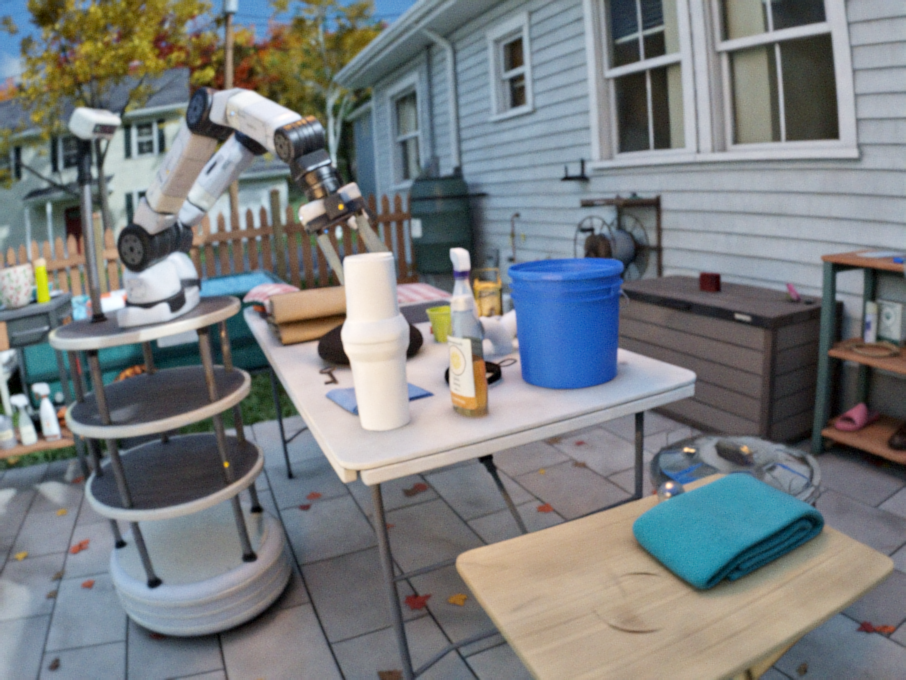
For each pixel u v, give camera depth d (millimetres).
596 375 1254
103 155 15120
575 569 768
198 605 1430
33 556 1778
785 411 2545
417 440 1027
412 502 2343
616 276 1246
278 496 2399
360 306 1027
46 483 2402
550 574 760
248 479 1568
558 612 683
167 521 1771
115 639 1421
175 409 1424
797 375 2545
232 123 1127
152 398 1517
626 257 3798
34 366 3430
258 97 1112
